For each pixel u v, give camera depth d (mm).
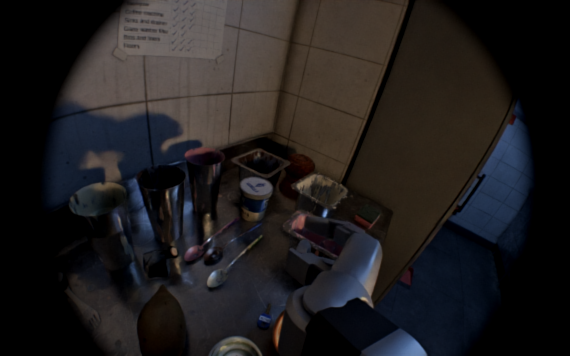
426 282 1756
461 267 1993
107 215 351
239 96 762
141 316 318
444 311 1532
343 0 695
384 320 123
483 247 2357
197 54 550
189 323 389
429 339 1323
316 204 663
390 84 747
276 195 799
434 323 1434
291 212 735
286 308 139
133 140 513
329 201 794
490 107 606
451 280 1823
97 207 414
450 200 780
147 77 471
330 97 861
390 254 1003
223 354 352
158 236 515
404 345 104
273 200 770
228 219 645
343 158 930
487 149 663
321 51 809
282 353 135
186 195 693
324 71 834
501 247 2099
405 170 833
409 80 710
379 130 829
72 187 427
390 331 114
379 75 738
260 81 818
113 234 380
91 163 446
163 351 289
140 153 546
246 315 429
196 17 492
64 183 407
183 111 601
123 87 436
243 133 876
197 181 569
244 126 862
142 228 546
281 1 698
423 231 879
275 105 977
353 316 124
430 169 781
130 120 485
